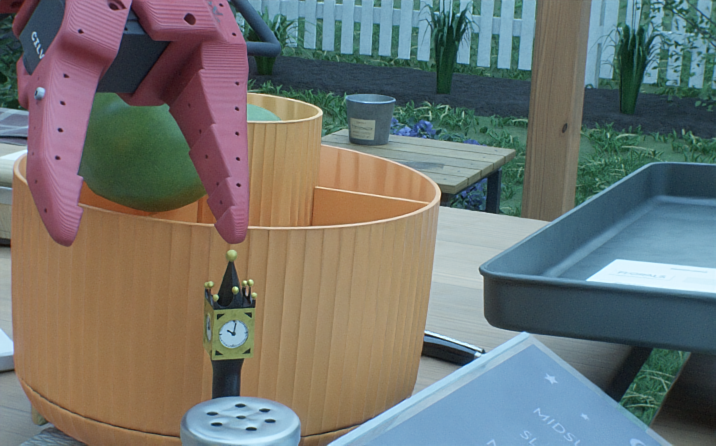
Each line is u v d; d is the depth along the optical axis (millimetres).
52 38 415
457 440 544
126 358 547
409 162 2356
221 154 421
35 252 569
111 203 644
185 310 536
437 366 758
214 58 436
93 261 544
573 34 2583
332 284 549
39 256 566
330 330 554
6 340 736
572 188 2711
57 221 376
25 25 433
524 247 743
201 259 531
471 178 2277
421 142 2545
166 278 534
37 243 566
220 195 420
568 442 578
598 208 861
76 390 564
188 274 532
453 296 887
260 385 548
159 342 542
